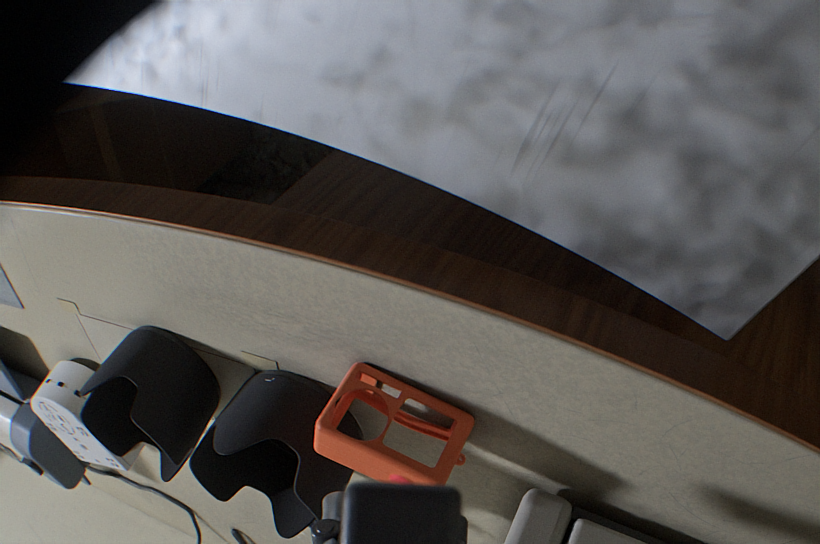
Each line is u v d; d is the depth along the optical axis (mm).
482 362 282
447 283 251
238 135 889
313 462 327
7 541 686
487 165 218
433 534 118
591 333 257
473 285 254
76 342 371
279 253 246
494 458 355
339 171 305
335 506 253
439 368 295
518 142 204
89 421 341
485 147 210
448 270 255
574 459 332
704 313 259
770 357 313
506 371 283
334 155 312
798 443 265
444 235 297
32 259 277
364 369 304
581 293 299
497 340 265
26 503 718
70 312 332
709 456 293
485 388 299
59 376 377
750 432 267
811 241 205
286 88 191
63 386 373
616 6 140
